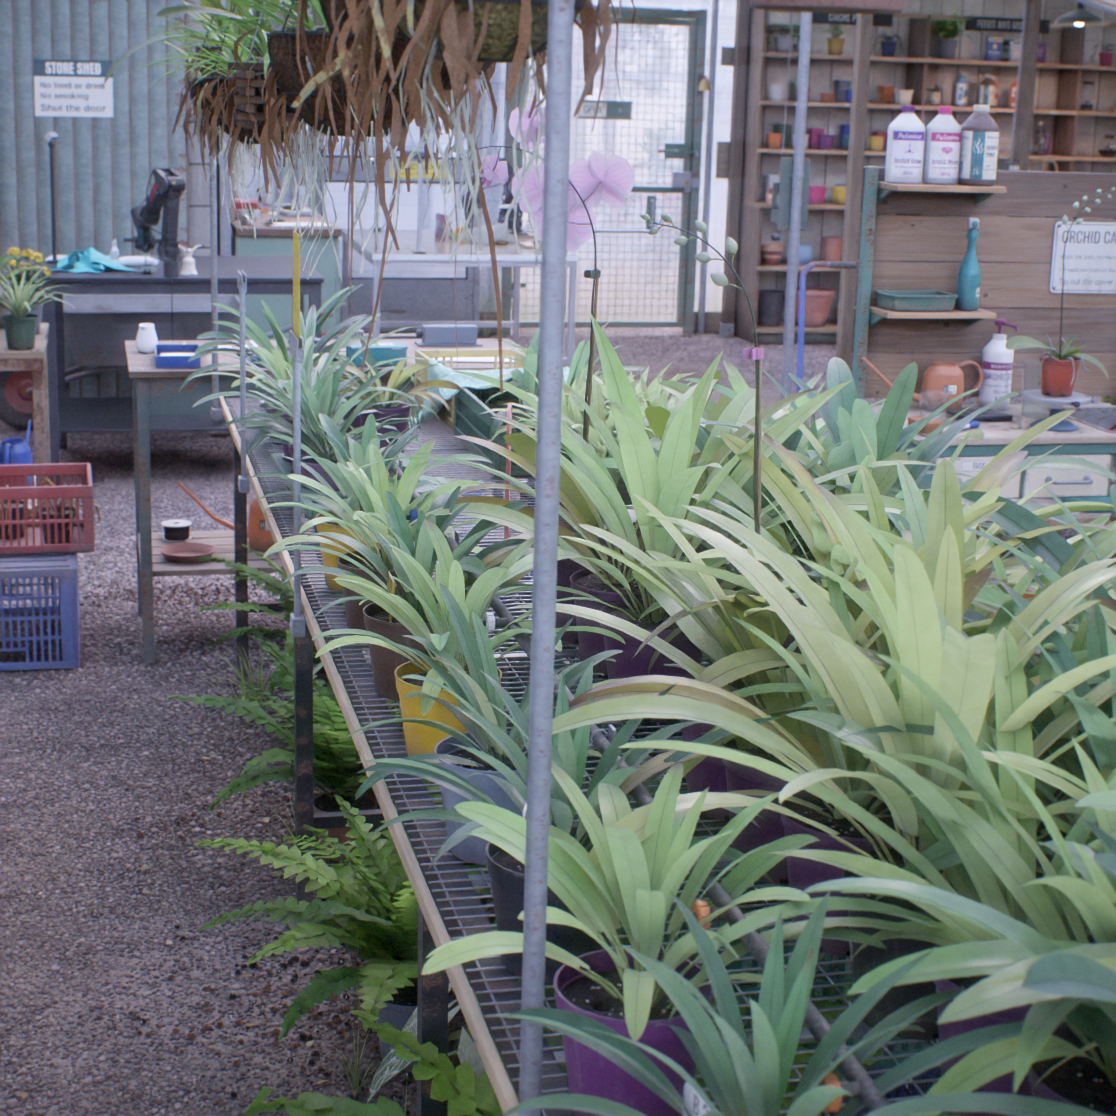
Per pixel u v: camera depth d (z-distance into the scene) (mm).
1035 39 10523
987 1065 1351
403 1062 2693
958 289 5251
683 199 12491
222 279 7600
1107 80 12918
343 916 3261
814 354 12023
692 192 12483
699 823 2385
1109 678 1813
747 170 12375
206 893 3997
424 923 2331
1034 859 1695
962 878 1728
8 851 4182
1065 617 1760
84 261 7793
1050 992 1121
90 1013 3481
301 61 2260
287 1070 3309
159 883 4042
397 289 12197
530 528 2773
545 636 1444
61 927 3824
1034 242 5366
